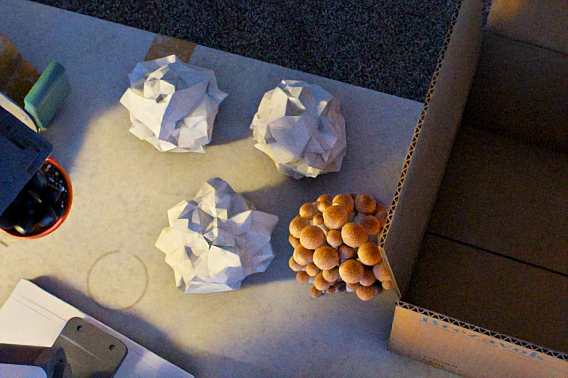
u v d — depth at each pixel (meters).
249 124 1.232
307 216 1.117
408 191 0.860
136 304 1.171
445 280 1.162
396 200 0.833
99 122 1.238
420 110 1.230
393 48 2.073
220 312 1.165
